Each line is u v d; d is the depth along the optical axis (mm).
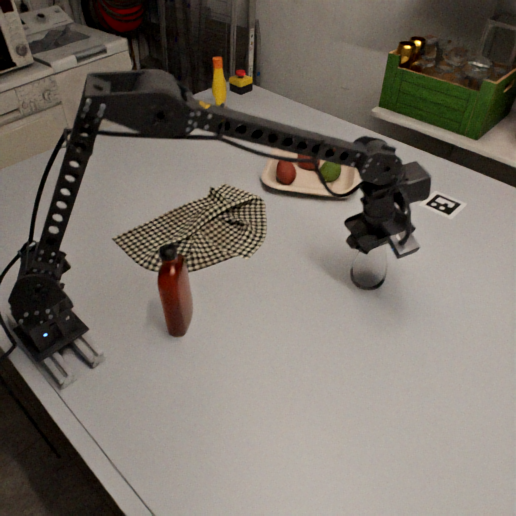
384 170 786
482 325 963
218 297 1017
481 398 836
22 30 1717
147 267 1085
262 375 870
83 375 870
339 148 746
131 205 1274
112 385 854
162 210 1258
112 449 764
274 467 744
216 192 1278
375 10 1888
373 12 1899
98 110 593
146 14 2829
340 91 2218
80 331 902
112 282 1052
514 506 698
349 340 932
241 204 1246
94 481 1444
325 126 1630
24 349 913
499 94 1460
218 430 790
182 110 619
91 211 1252
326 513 693
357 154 760
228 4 2426
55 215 1238
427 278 1065
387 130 2148
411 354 908
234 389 848
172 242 1123
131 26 2523
